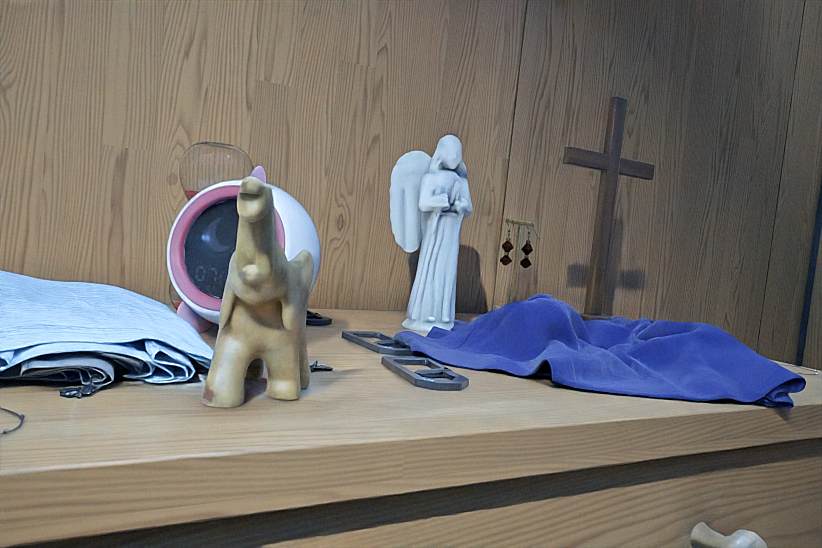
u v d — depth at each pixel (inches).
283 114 27.81
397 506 13.10
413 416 13.68
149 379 13.92
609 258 38.76
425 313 25.67
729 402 18.39
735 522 19.28
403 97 30.65
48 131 23.49
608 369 19.27
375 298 31.01
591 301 29.42
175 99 25.55
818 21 47.14
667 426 16.19
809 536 21.58
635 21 37.82
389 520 13.03
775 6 44.38
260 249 11.94
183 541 10.97
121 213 25.00
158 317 17.51
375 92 29.89
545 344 21.08
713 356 20.56
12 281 17.30
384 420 13.18
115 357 13.43
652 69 38.94
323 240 29.34
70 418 11.33
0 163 22.85
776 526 20.47
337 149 29.23
